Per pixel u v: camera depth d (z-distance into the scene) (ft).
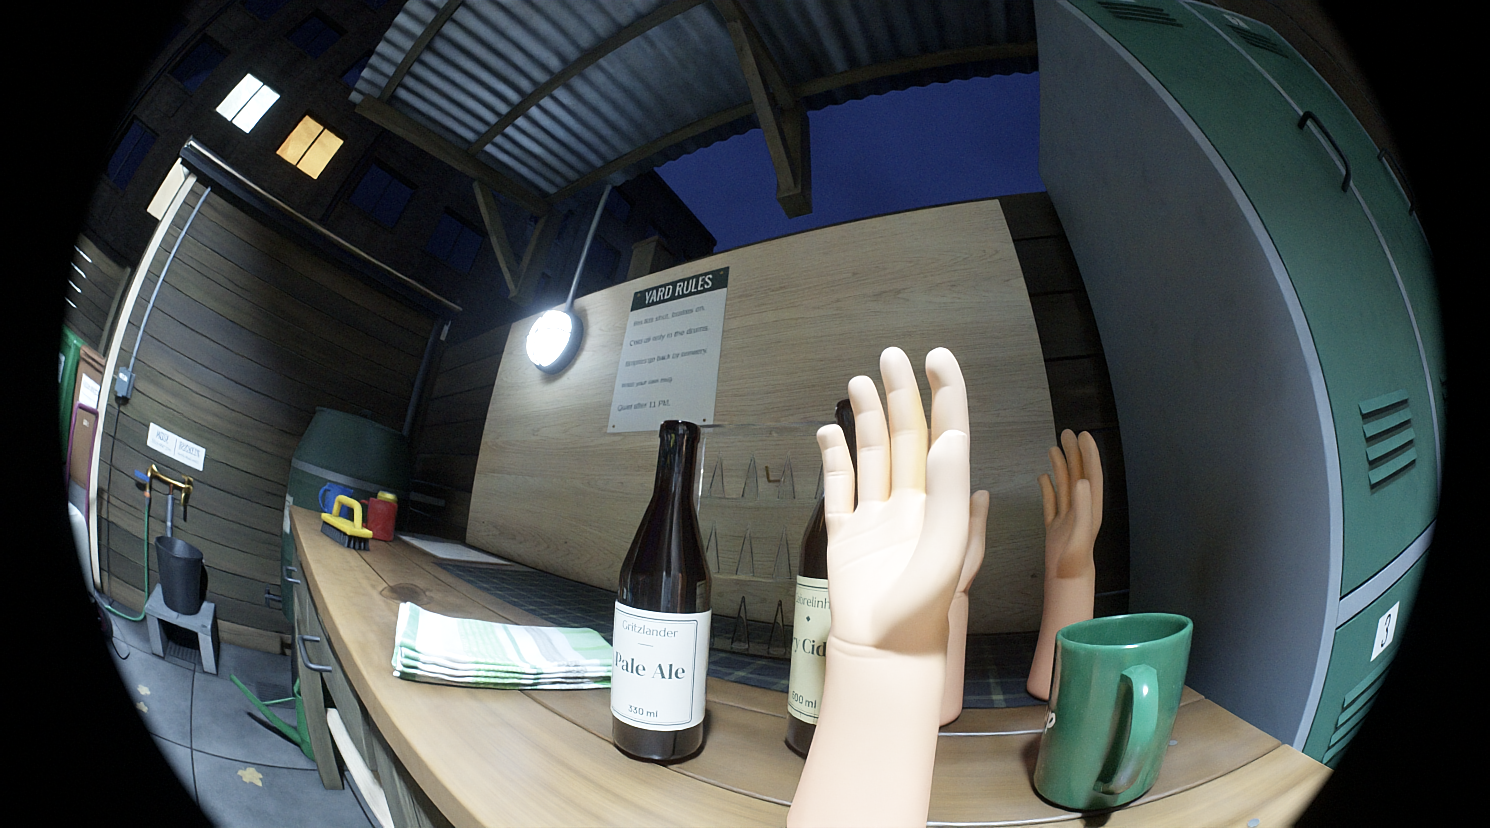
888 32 2.961
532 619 1.546
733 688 1.105
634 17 2.858
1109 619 0.549
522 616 1.553
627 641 0.689
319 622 1.034
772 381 2.706
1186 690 0.486
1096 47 0.903
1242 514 0.615
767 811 0.466
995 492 1.895
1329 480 0.257
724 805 0.479
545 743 0.585
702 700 0.699
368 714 0.675
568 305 4.015
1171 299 1.031
